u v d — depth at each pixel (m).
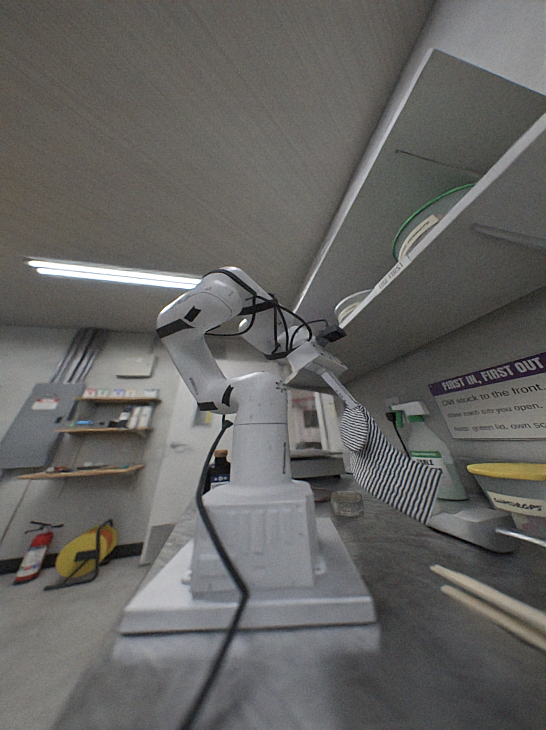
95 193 1.209
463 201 0.252
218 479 0.467
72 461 1.891
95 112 0.915
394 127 0.389
